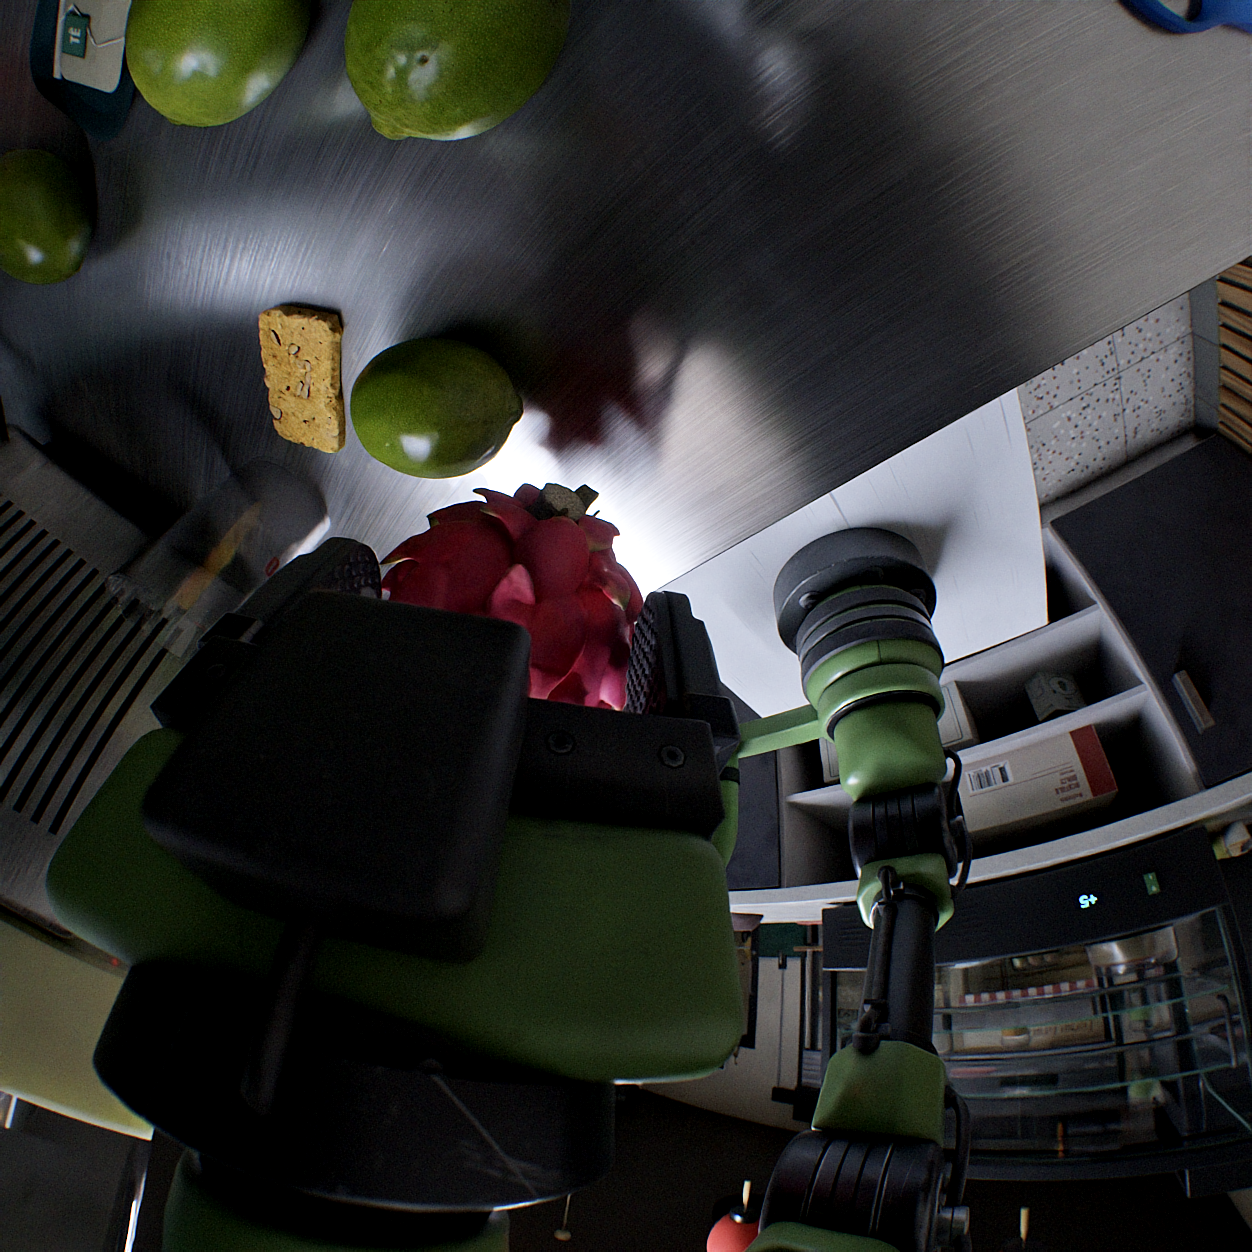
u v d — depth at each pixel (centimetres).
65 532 19.9
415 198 11.8
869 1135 10.2
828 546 41.1
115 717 20.0
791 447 18.1
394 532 25.1
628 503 21.7
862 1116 10.9
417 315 15.4
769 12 6.5
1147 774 69.0
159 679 23.2
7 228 5.9
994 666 97.7
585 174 11.2
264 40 5.2
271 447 20.9
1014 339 12.3
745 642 56.8
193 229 11.5
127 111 6.4
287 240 12.6
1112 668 79.5
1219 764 42.0
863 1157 8.9
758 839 113.6
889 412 16.0
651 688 10.3
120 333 14.8
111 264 11.8
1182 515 63.0
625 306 14.7
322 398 17.6
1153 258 7.9
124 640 21.9
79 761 17.3
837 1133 11.1
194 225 11.4
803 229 11.6
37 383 16.5
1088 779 67.2
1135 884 47.8
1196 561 57.7
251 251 12.8
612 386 17.2
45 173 6.0
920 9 5.3
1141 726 68.2
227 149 9.3
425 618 5.0
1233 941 28.6
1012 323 11.9
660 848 5.5
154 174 9.2
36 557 17.9
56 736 16.5
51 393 17.3
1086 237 8.6
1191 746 47.7
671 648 10.2
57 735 16.6
